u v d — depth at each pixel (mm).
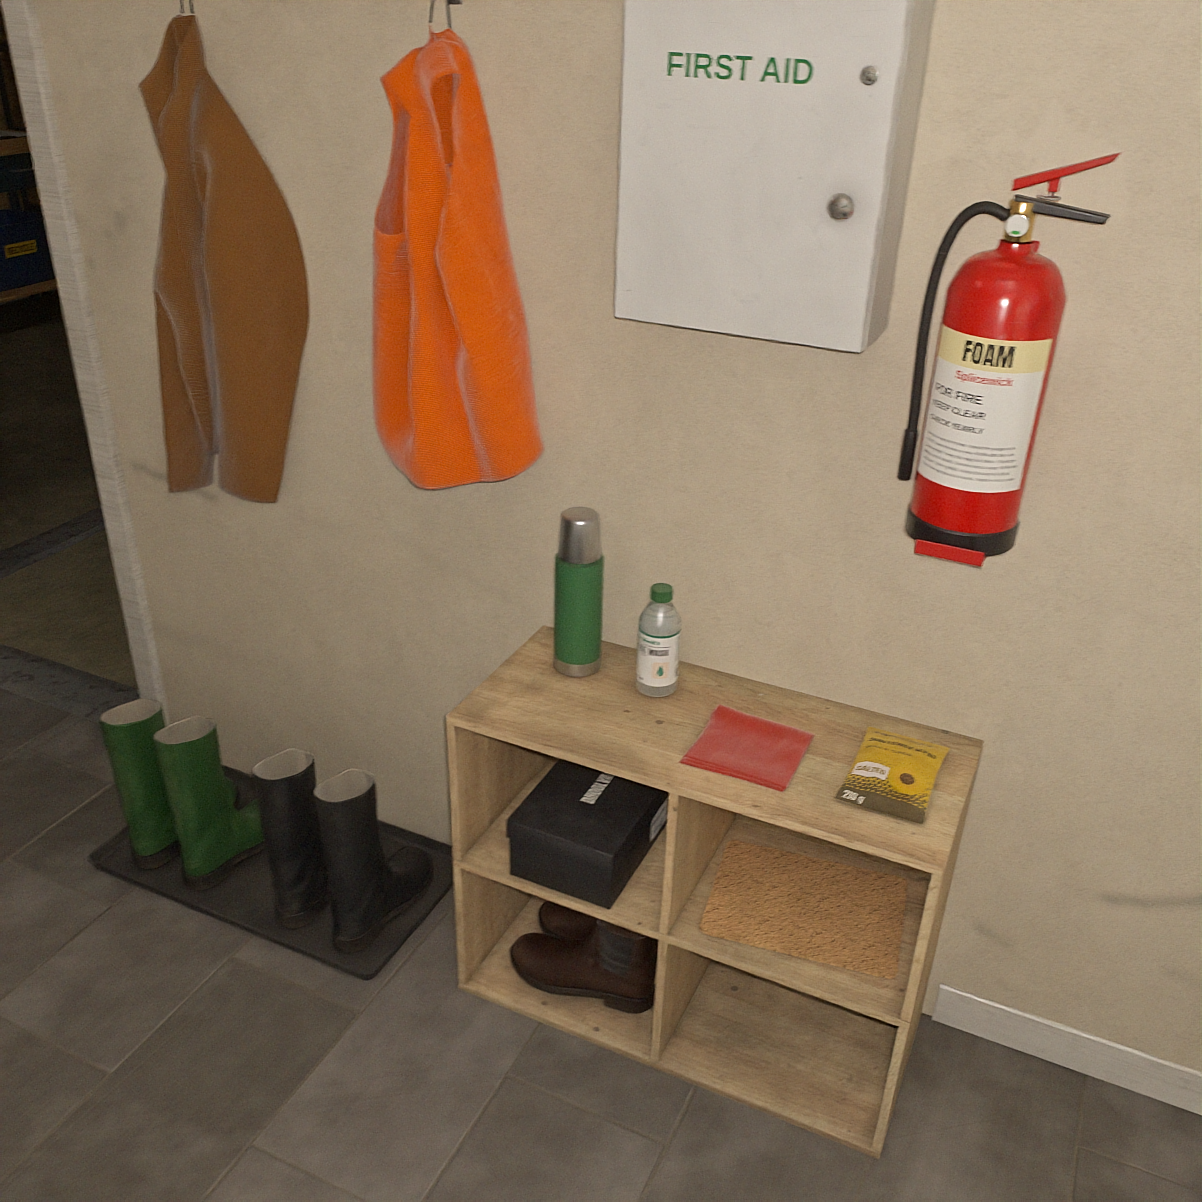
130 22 1946
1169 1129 1924
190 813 2261
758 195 1468
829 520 1783
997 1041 2068
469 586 2160
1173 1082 1942
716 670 1996
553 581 2069
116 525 2490
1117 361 1507
